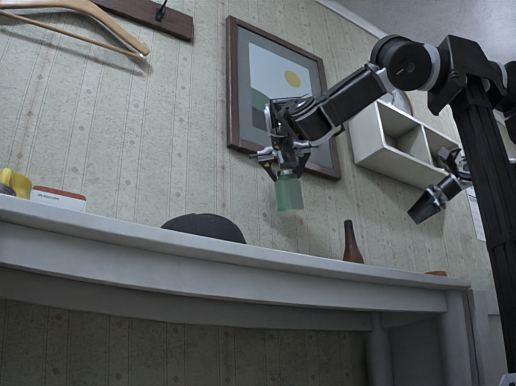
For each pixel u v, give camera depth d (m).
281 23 1.657
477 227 1.968
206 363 0.954
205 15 1.419
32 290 0.731
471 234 1.909
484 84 0.854
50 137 0.946
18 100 0.927
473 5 1.940
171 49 1.269
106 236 0.578
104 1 1.166
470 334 1.025
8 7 0.957
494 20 2.021
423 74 0.835
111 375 0.821
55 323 0.799
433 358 1.096
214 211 1.135
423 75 0.836
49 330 0.786
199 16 1.399
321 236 1.323
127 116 1.091
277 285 0.742
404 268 1.505
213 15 1.442
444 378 1.048
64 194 0.606
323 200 1.391
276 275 0.749
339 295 0.816
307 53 1.627
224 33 1.436
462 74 0.816
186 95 1.233
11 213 0.500
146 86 1.163
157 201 1.050
